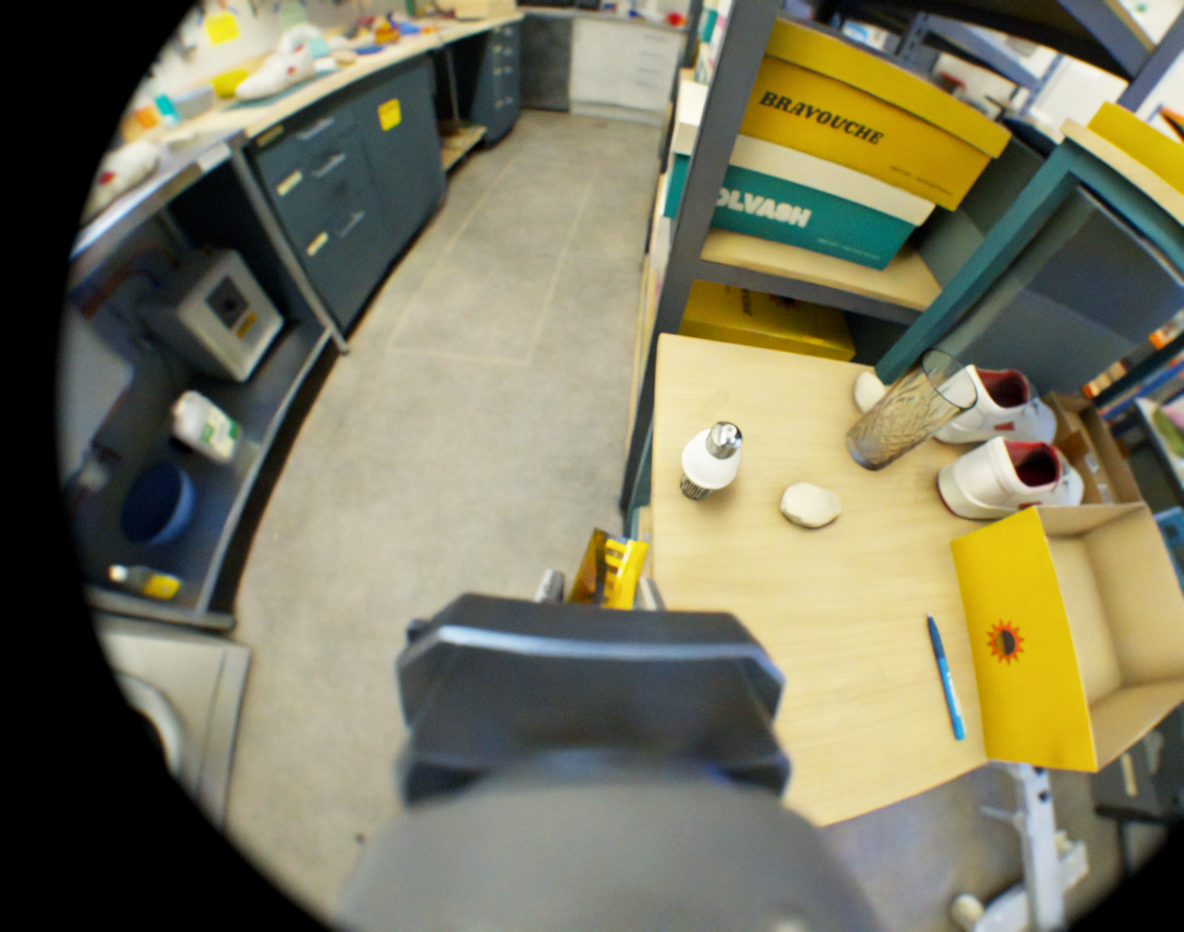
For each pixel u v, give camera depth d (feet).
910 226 1.529
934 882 2.191
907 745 0.886
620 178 7.814
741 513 1.219
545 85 8.799
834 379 1.666
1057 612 0.838
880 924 1.927
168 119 1.467
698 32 3.299
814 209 1.495
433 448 3.744
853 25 13.628
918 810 2.665
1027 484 1.495
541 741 0.191
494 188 6.664
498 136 7.386
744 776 0.201
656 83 9.146
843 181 1.366
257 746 1.697
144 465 2.051
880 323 2.542
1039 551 0.952
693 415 1.384
